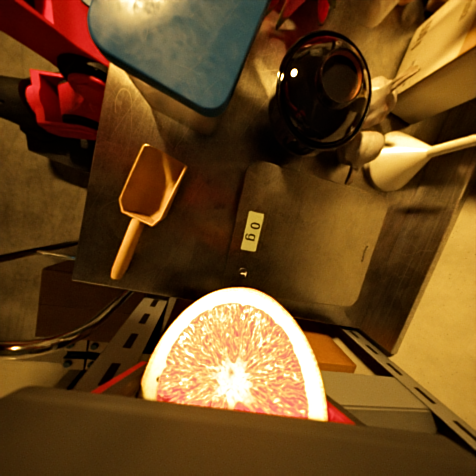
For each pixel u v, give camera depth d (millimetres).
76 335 271
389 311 291
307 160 255
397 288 288
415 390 227
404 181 264
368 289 319
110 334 635
